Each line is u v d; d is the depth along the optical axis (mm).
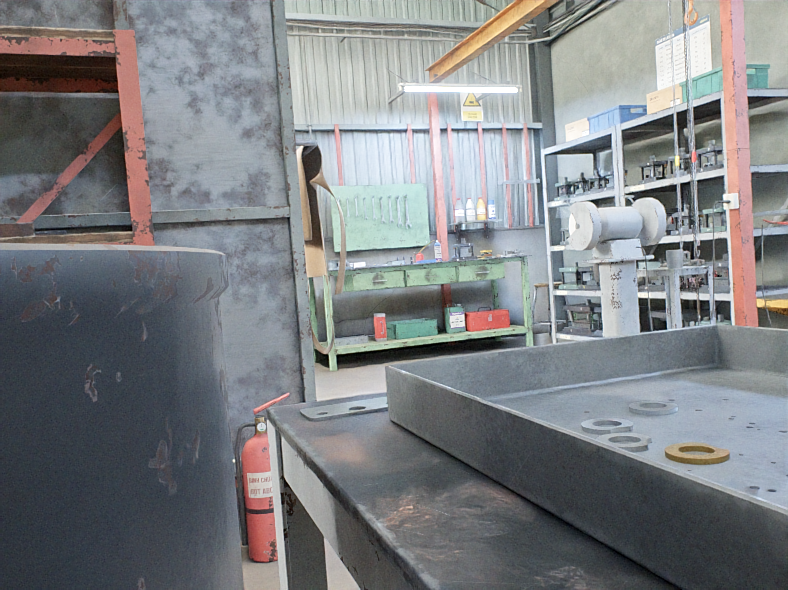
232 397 2363
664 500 231
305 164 2723
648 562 242
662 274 3538
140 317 183
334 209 6741
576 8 7019
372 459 409
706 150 4675
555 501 296
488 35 5823
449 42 7263
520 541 278
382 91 7033
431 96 6987
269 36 2378
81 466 155
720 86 4635
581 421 446
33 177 2151
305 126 6669
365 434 470
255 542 2141
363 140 6979
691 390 515
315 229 2697
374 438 458
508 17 5496
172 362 199
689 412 450
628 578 241
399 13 7076
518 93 7543
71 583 150
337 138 6755
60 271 147
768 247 5038
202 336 230
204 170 2317
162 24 2264
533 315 7013
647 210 3477
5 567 134
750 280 3520
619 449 253
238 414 2371
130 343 177
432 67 6917
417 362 513
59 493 148
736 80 3461
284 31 2354
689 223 4880
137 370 179
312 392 2412
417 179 7164
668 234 5116
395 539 289
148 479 181
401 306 7031
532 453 311
